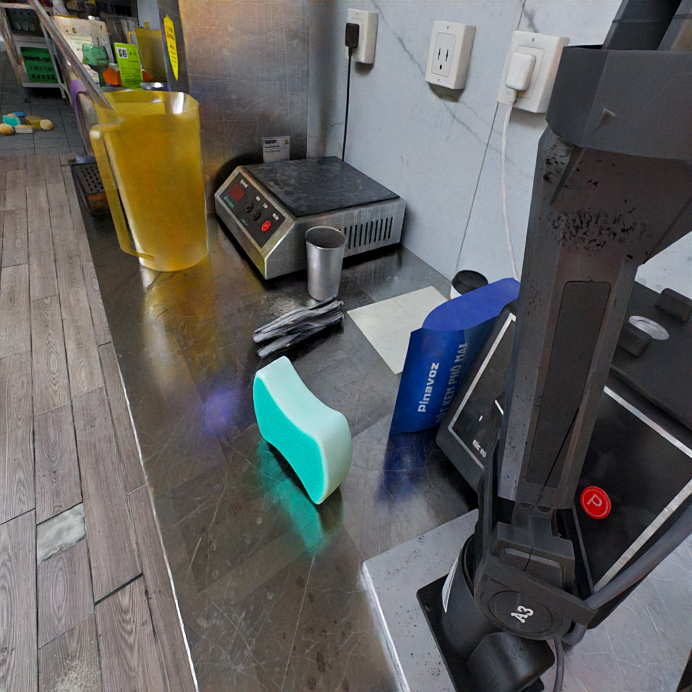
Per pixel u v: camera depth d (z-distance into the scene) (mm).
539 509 218
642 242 131
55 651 967
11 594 1044
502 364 411
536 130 621
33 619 1009
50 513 1207
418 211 894
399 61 830
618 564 323
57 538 1160
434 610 346
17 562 1101
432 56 716
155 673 954
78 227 2578
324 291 712
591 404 175
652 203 121
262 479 445
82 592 1063
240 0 785
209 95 831
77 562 1115
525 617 238
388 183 959
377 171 983
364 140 996
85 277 2163
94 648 978
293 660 325
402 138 879
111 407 1529
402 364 619
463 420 446
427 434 519
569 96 126
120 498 1265
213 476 441
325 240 733
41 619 1011
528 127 631
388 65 860
